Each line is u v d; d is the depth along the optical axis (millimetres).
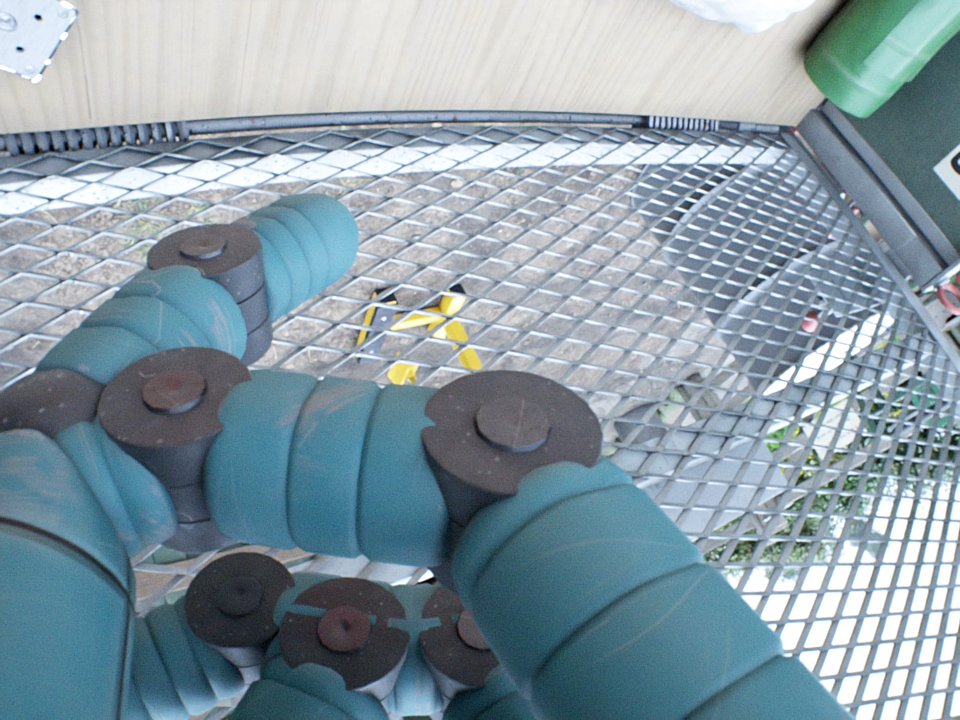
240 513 60
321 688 76
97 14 377
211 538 66
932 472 9631
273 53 467
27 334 362
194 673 79
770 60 743
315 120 552
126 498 57
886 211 830
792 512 521
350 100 544
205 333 77
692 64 693
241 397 62
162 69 433
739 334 611
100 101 430
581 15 565
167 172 477
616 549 50
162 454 57
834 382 638
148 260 83
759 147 856
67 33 378
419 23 502
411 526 59
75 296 1298
